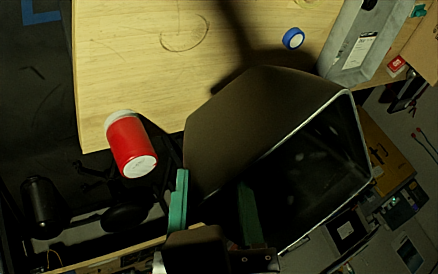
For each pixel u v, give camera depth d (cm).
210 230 12.0
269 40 66.4
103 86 53.1
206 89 68.7
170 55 55.9
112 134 56.7
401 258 281.6
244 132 30.6
